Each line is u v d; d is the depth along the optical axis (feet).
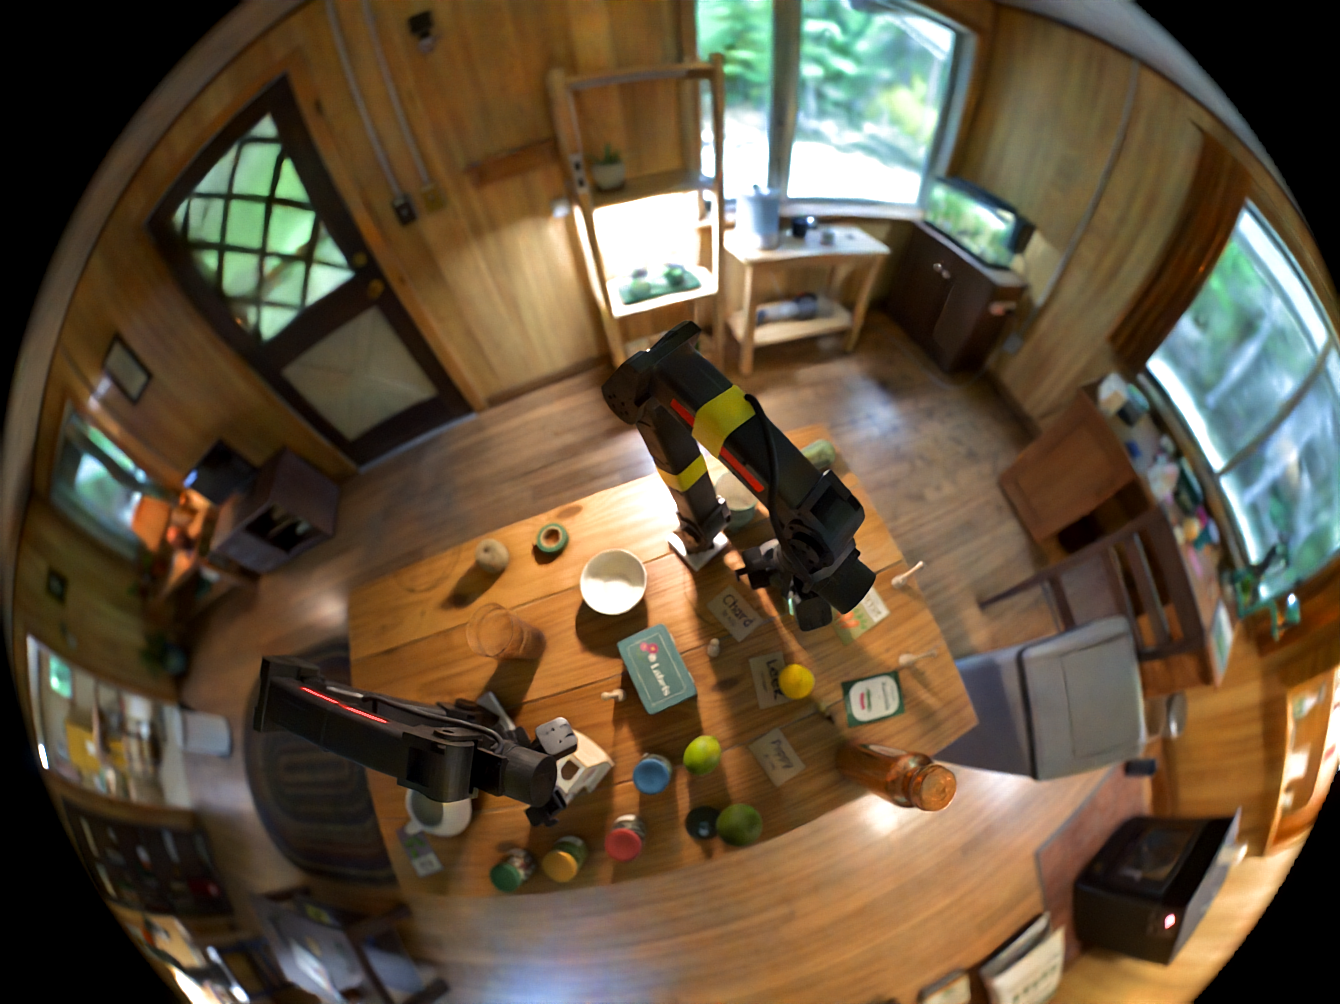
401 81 1.381
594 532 2.462
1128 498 3.578
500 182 3.159
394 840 1.576
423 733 0.961
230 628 4.635
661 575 2.318
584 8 1.384
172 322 1.451
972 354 5.682
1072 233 2.829
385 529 5.397
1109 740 1.399
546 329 5.456
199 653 4.310
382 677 2.077
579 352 6.118
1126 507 3.651
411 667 2.111
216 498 3.601
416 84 1.520
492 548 2.235
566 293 5.026
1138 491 3.348
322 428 4.809
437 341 4.712
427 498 5.591
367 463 6.003
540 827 1.700
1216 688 1.233
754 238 4.191
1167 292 1.670
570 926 2.955
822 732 1.879
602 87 2.457
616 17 1.596
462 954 2.558
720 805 1.745
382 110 1.582
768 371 6.284
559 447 5.810
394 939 2.216
